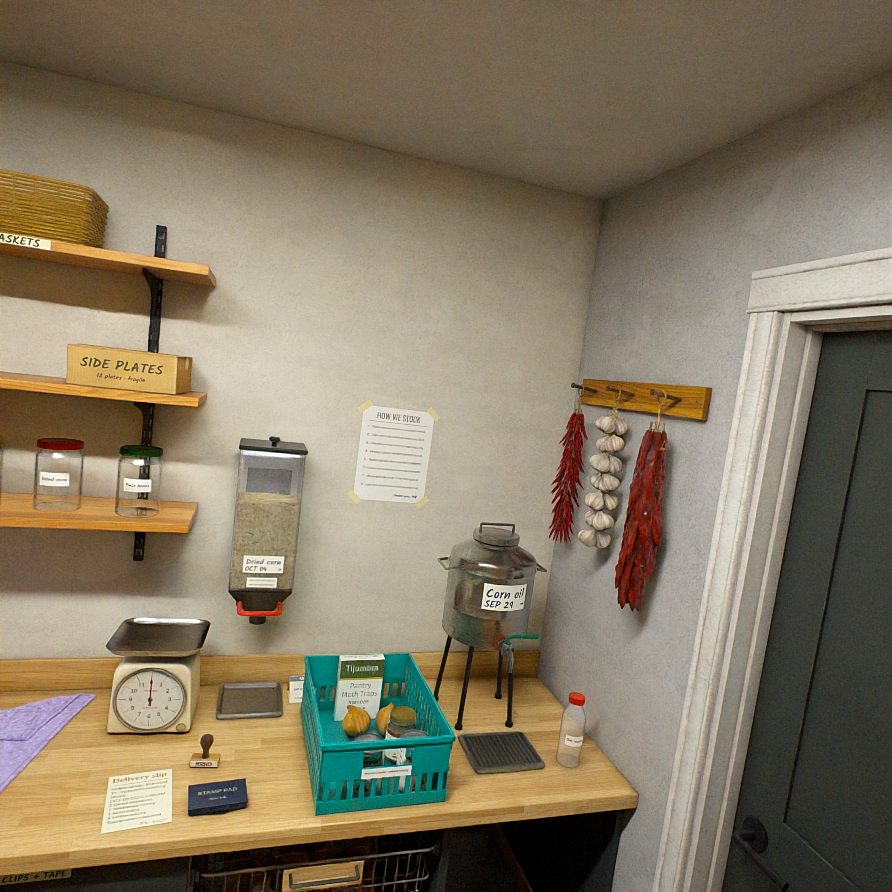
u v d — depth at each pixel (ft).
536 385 6.301
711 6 3.054
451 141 5.178
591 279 6.317
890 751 3.360
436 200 5.753
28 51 4.463
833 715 3.695
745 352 4.160
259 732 5.085
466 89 4.229
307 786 4.506
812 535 3.906
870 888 3.400
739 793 4.284
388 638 6.212
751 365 4.110
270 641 5.869
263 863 5.535
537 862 6.228
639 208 5.607
